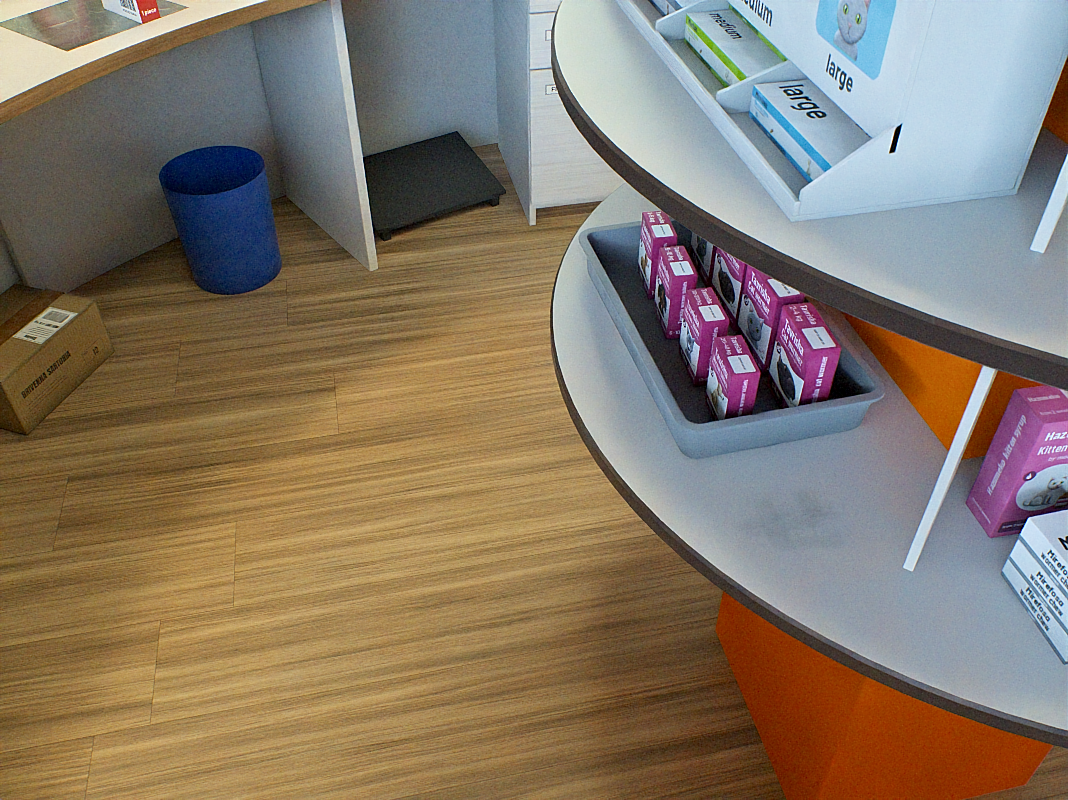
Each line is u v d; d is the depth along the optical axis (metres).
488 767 1.439
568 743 1.467
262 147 2.624
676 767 1.437
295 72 2.305
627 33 0.819
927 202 0.596
